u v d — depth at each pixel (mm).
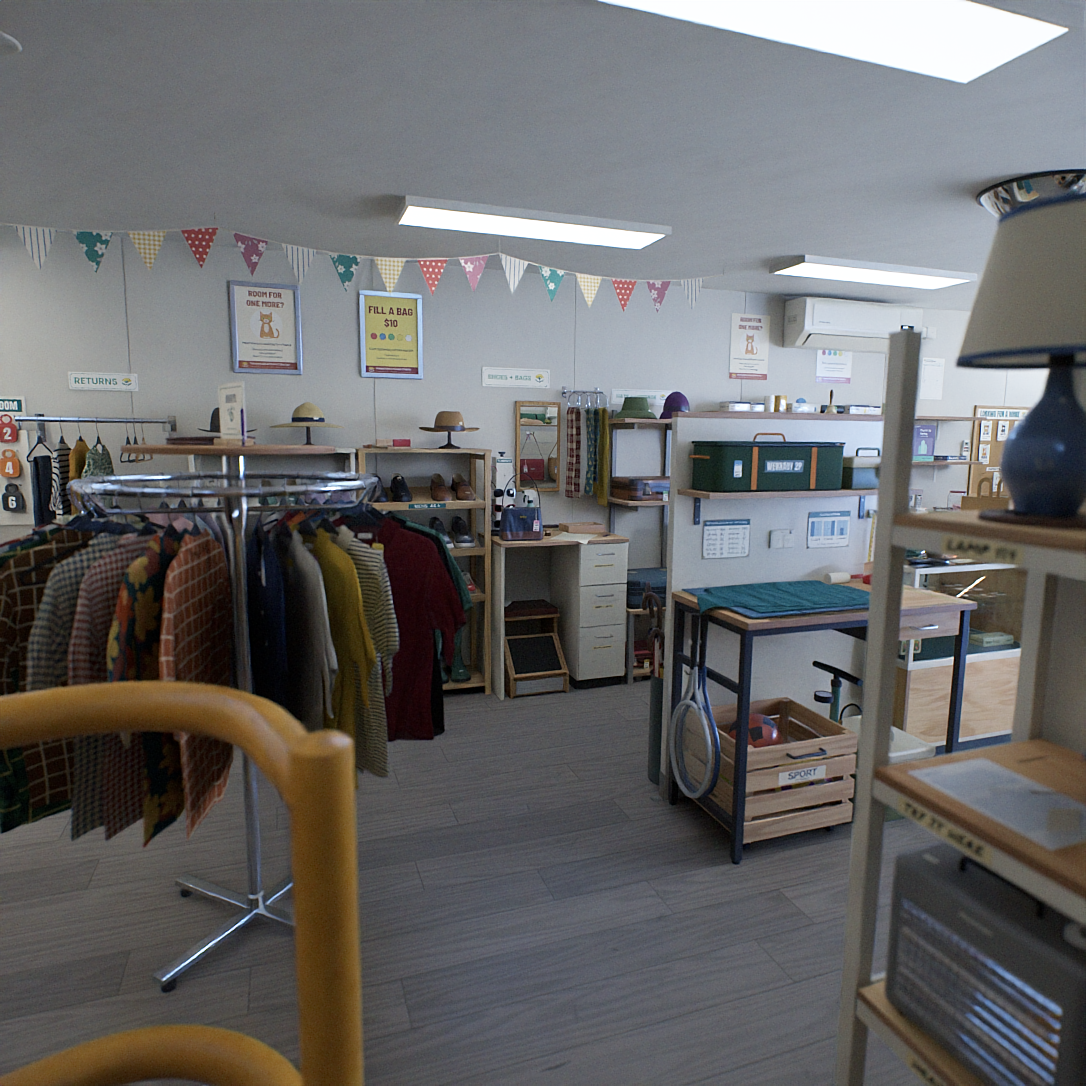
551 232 3307
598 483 4481
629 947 2107
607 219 3209
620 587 4215
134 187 2858
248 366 3850
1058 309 912
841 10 1572
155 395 3727
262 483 3883
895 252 3742
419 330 4112
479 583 4414
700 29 1713
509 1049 1753
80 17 1688
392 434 4150
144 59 1876
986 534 996
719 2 1547
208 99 2097
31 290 3493
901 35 1667
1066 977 940
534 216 3100
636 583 4275
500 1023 1831
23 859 2512
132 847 2591
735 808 2497
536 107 2129
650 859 2547
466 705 3982
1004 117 2165
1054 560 910
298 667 1762
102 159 2567
